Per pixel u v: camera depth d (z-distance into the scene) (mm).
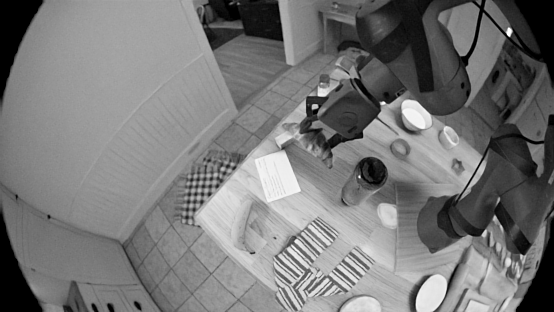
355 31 2276
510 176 96
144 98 1006
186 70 1168
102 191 952
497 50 566
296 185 513
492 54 689
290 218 469
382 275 349
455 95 120
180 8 797
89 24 342
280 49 2607
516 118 746
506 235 80
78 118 592
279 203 494
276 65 2356
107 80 684
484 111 1547
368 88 259
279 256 400
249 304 1016
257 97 2047
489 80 1680
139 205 1366
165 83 1079
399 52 121
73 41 307
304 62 2325
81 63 448
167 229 1379
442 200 330
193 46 1093
